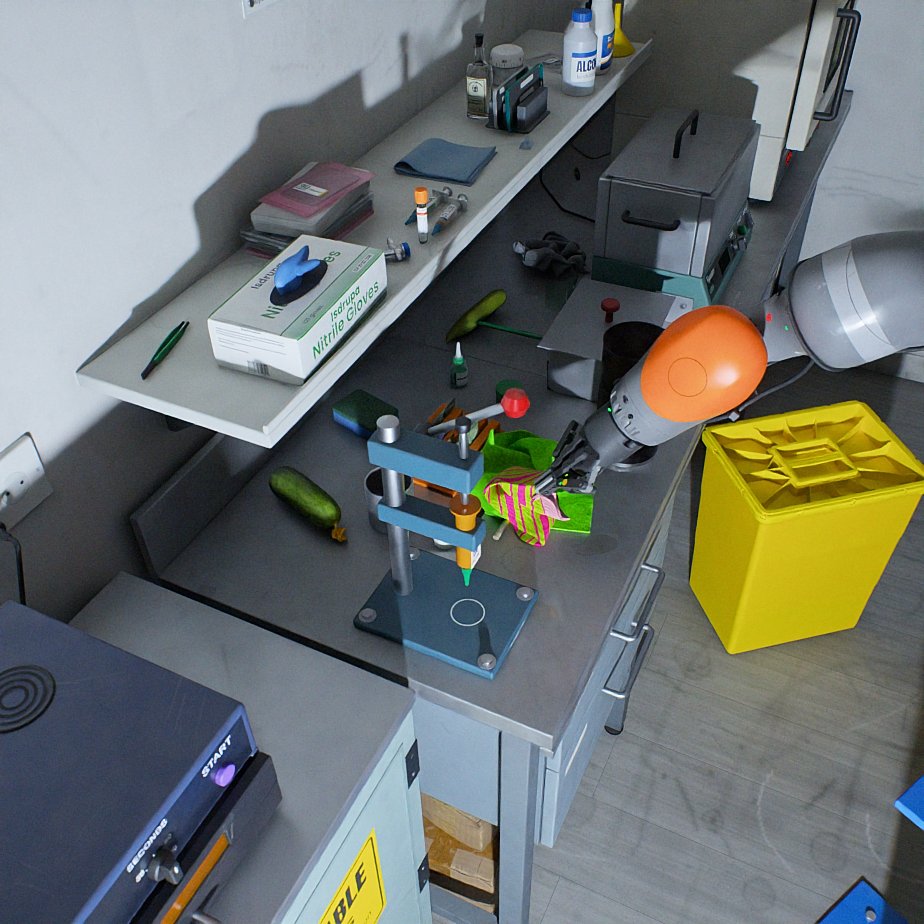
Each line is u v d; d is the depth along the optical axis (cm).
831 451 205.0
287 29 127.7
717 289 171.4
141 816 78.6
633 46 190.2
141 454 124.8
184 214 119.4
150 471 127.4
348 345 110.6
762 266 188.1
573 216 206.0
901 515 198.2
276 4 124.2
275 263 114.6
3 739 84.5
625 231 166.3
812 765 199.8
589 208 208.7
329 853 97.3
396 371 164.3
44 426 107.9
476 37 155.3
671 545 248.5
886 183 268.5
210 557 132.0
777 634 219.5
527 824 130.6
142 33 104.9
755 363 109.6
